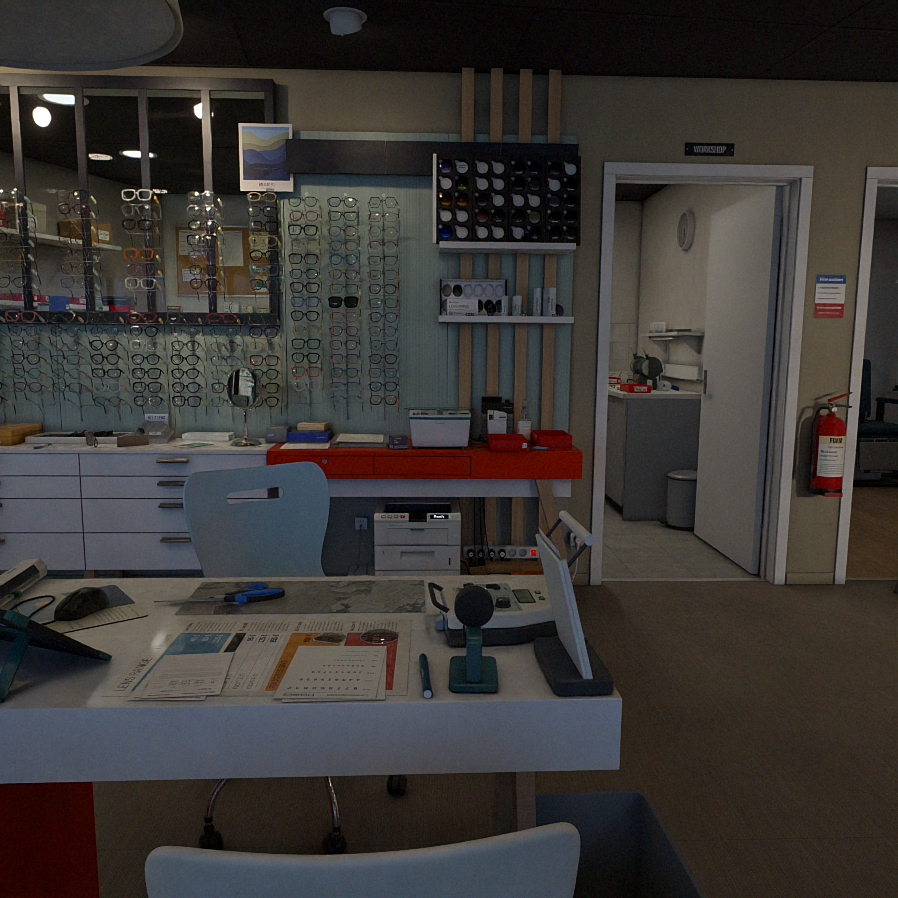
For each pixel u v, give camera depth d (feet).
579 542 12.843
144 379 12.273
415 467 11.172
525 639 4.138
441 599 4.434
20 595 4.804
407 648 4.069
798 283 12.550
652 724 8.342
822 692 9.145
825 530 13.197
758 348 13.506
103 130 15.463
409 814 6.716
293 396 12.398
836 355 12.784
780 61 11.382
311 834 6.432
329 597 4.864
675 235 19.636
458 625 4.067
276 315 11.726
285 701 3.450
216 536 6.834
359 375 12.116
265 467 7.224
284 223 12.022
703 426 16.143
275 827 6.521
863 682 9.426
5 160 17.230
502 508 12.933
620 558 14.792
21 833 4.391
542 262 12.251
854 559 14.856
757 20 9.969
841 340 12.753
